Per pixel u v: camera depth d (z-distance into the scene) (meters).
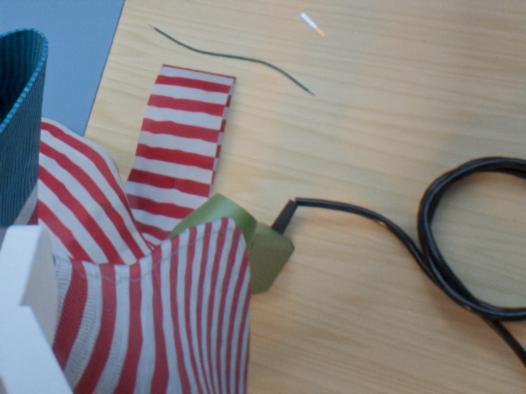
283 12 0.599
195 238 0.329
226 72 0.593
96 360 0.196
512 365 0.491
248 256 0.439
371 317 0.516
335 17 0.589
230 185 0.564
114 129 0.596
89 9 0.632
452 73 0.557
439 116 0.550
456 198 0.530
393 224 0.527
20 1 0.648
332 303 0.524
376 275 0.524
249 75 0.588
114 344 0.205
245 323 0.409
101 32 0.623
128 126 0.595
